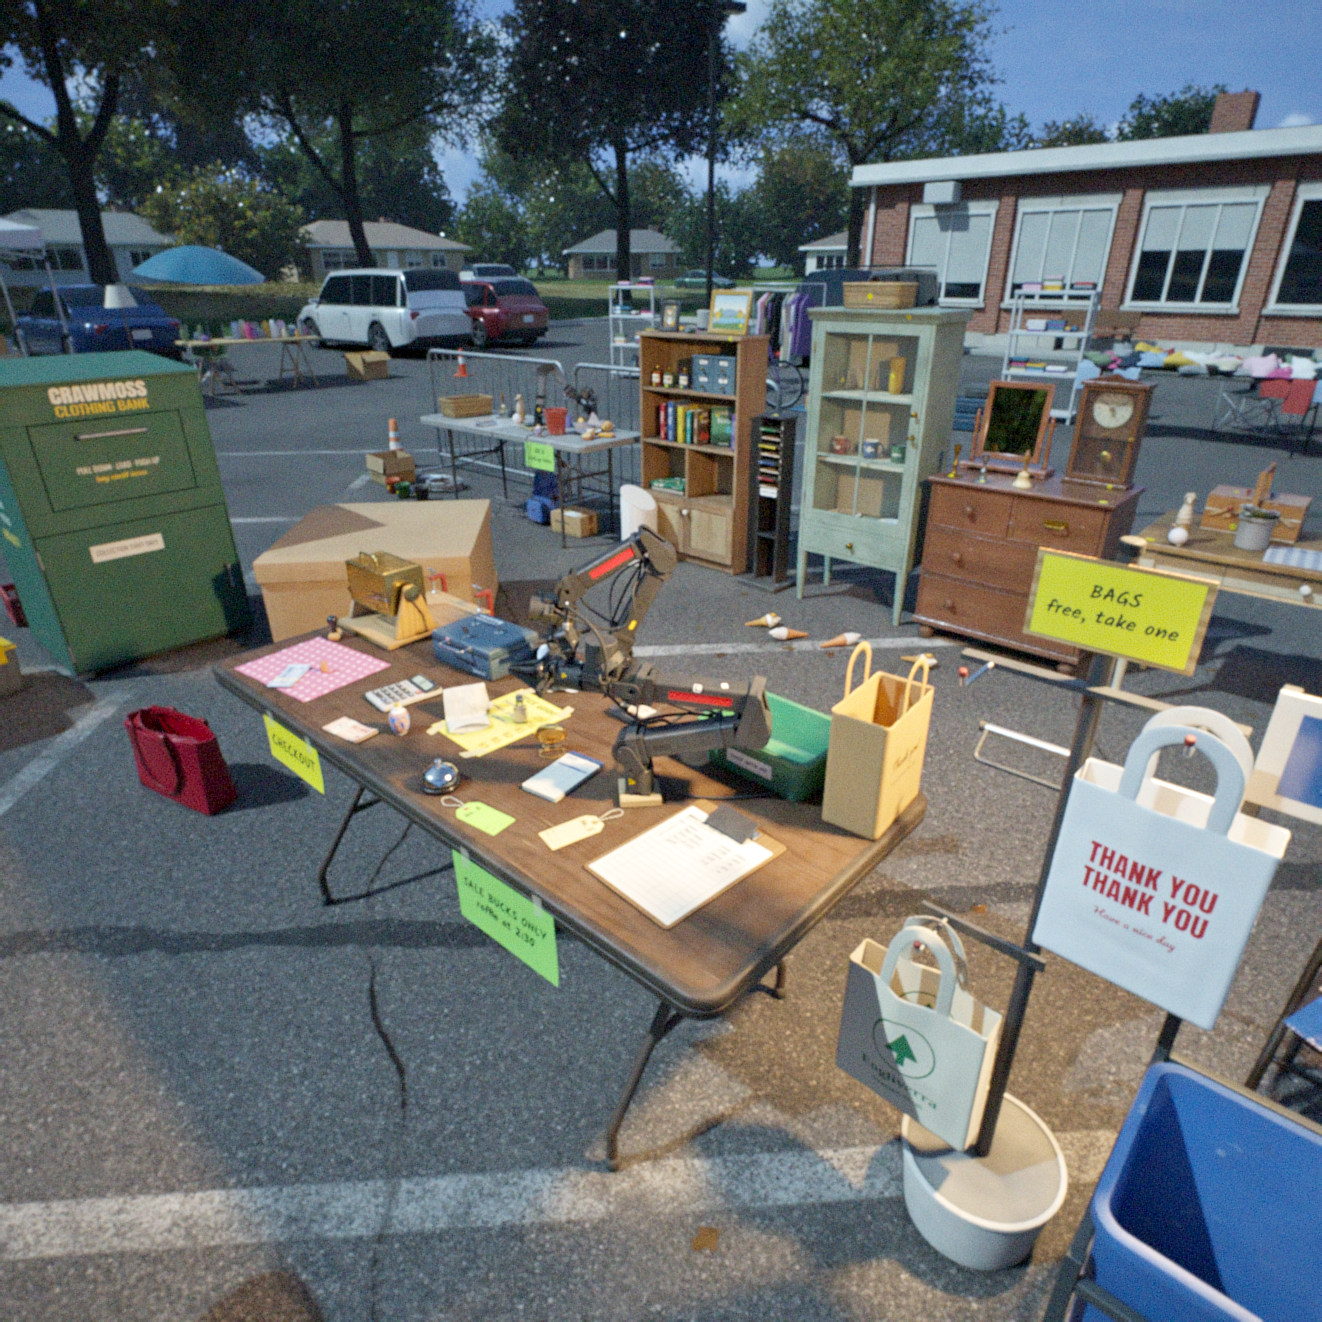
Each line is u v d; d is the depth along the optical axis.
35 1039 2.076
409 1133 1.845
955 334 3.976
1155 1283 1.010
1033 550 3.756
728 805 1.704
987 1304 1.533
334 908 2.501
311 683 2.219
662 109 36.843
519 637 2.269
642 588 2.056
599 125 34.032
